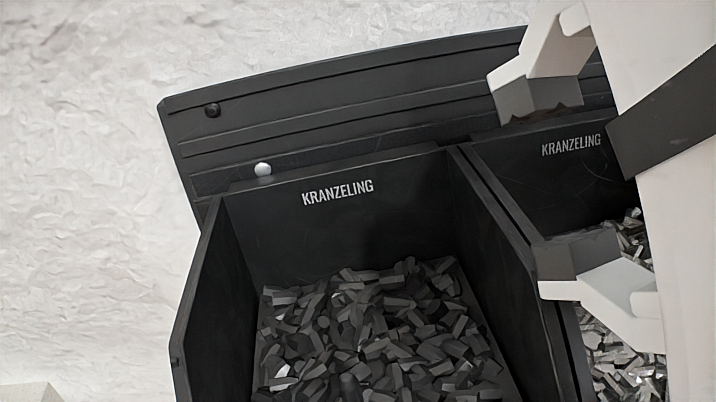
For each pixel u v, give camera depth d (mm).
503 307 204
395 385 205
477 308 244
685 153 72
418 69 258
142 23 232
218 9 237
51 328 371
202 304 190
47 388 426
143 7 226
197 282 190
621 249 263
